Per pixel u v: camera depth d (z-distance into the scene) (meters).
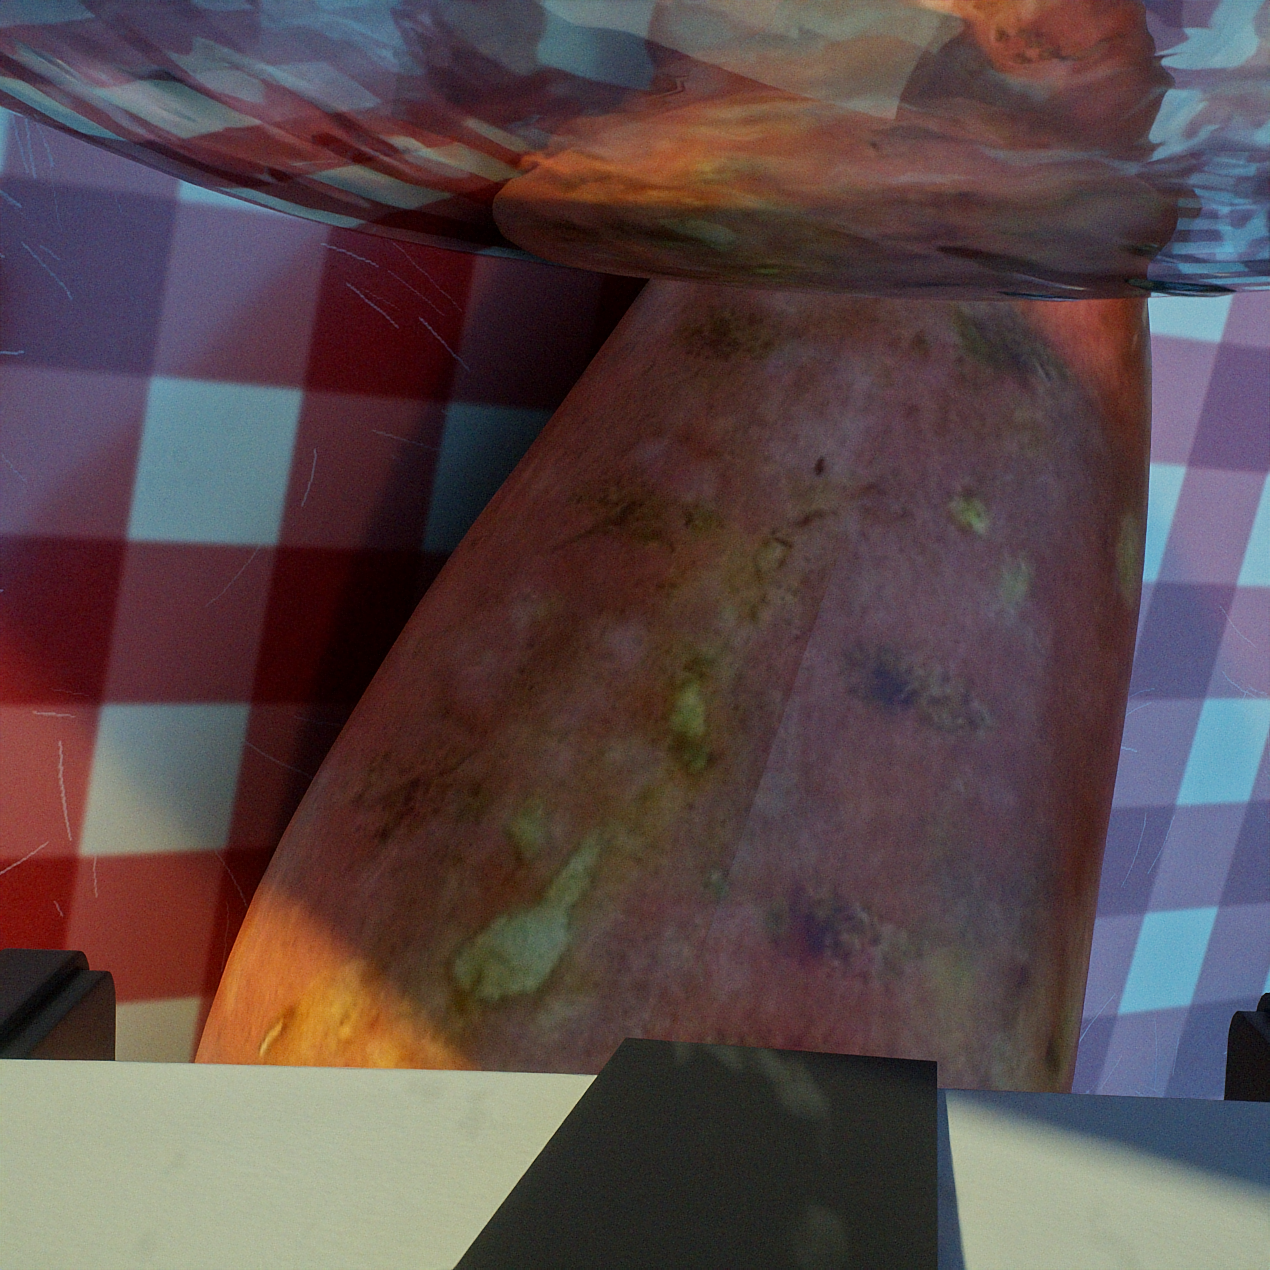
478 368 0.253
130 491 0.234
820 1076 0.088
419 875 0.207
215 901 0.256
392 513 0.253
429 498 0.255
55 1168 0.078
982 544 0.216
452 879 0.205
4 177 0.216
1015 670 0.215
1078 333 0.227
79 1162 0.079
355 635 0.255
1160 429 0.320
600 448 0.225
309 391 0.242
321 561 0.249
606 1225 0.065
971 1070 0.206
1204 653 0.341
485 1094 0.088
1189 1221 0.077
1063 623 0.220
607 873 0.202
